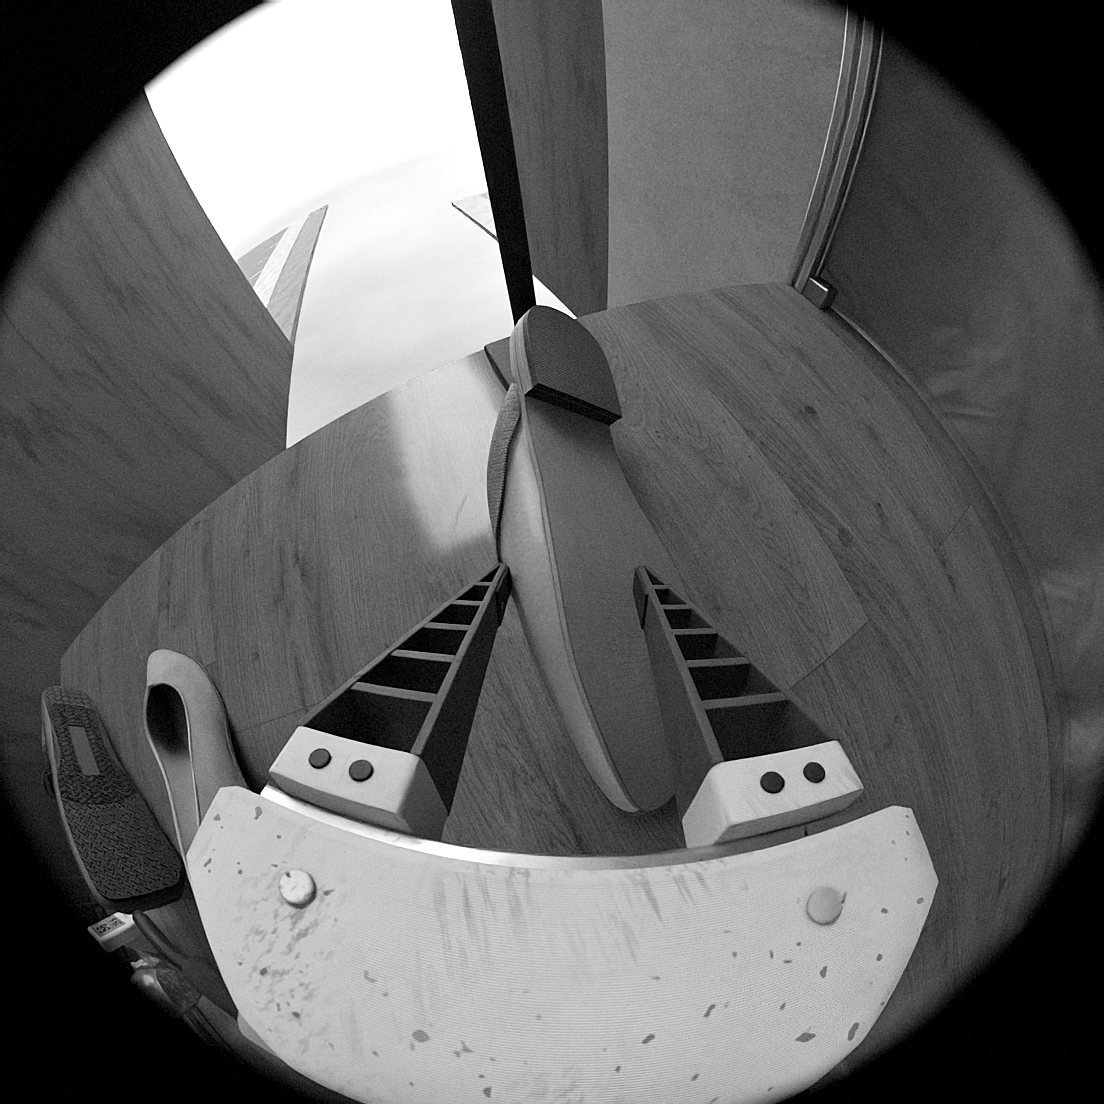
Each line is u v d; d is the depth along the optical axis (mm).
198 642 200
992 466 179
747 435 227
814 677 165
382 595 205
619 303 937
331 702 63
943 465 207
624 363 260
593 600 128
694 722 63
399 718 70
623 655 130
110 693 181
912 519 192
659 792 130
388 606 202
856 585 181
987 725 121
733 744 69
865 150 117
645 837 144
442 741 64
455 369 272
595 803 154
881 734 144
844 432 224
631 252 741
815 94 127
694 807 55
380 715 71
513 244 166
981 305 121
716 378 249
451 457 237
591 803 154
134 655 198
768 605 184
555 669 119
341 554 217
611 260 840
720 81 209
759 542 198
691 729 64
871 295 239
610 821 149
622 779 115
